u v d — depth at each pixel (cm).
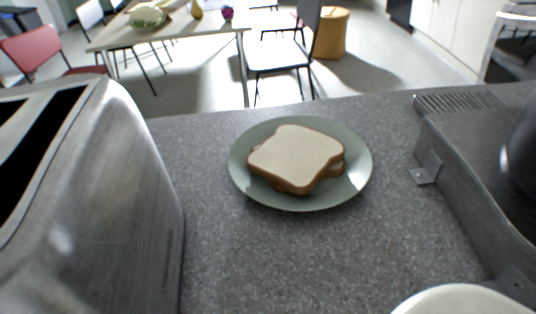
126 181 20.7
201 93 251.1
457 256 30.2
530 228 24.6
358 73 261.6
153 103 242.9
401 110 51.9
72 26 483.9
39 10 415.8
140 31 152.0
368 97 55.8
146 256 21.8
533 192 26.5
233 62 295.8
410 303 14.0
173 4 192.0
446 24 250.9
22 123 19.9
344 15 262.5
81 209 15.4
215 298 29.0
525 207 26.4
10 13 313.0
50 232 13.0
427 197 36.9
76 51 366.4
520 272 24.6
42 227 12.8
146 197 23.6
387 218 34.9
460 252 30.6
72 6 471.1
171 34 143.6
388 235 33.2
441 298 13.7
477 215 30.3
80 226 14.9
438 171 37.3
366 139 46.3
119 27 163.0
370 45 308.7
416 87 238.0
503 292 26.3
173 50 330.5
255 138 46.4
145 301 20.2
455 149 33.7
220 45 333.1
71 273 13.3
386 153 43.6
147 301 20.5
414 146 44.4
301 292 29.0
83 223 15.2
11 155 17.2
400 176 39.9
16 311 11.0
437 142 37.1
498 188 28.6
